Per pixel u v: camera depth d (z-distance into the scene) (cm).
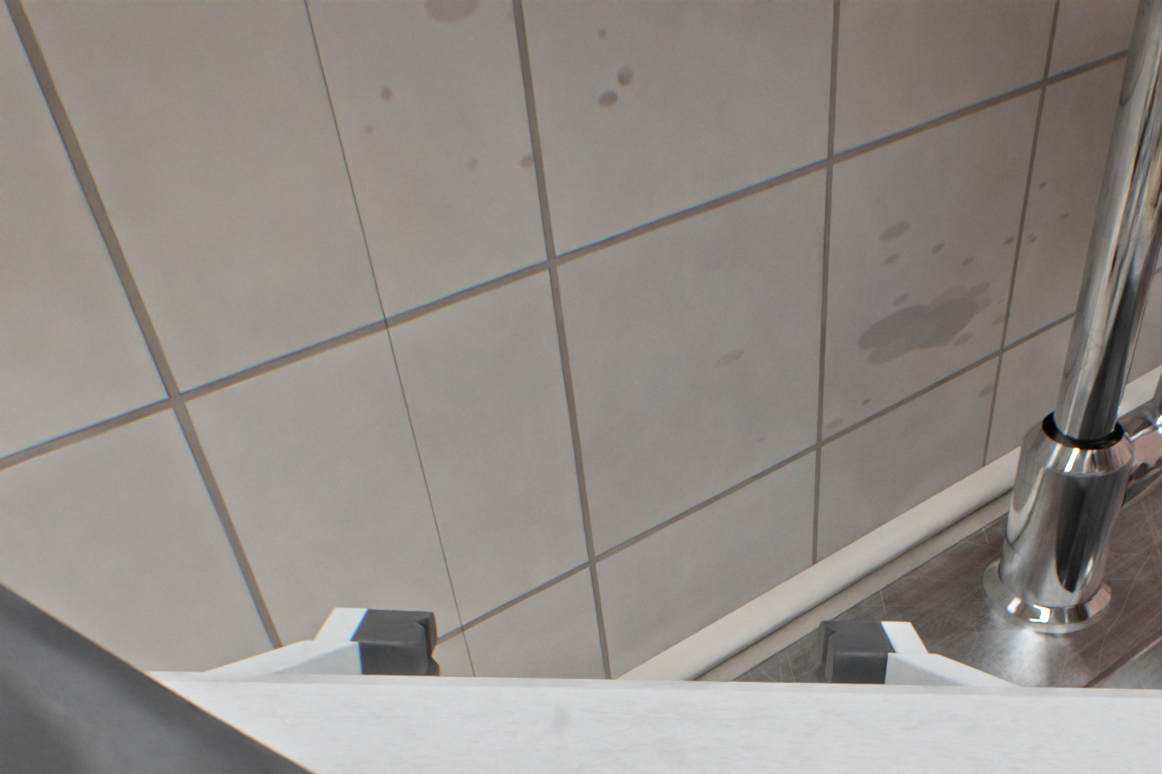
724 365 41.4
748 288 40.1
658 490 42.7
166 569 31.5
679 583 46.4
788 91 36.6
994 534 55.0
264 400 30.7
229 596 33.2
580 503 40.4
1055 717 14.9
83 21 23.7
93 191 25.5
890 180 41.9
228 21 25.5
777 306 41.6
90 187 25.4
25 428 27.2
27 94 23.8
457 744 13.2
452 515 37.0
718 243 38.1
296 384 31.1
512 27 29.7
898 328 46.8
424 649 18.6
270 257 28.8
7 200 24.6
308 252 29.4
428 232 31.2
